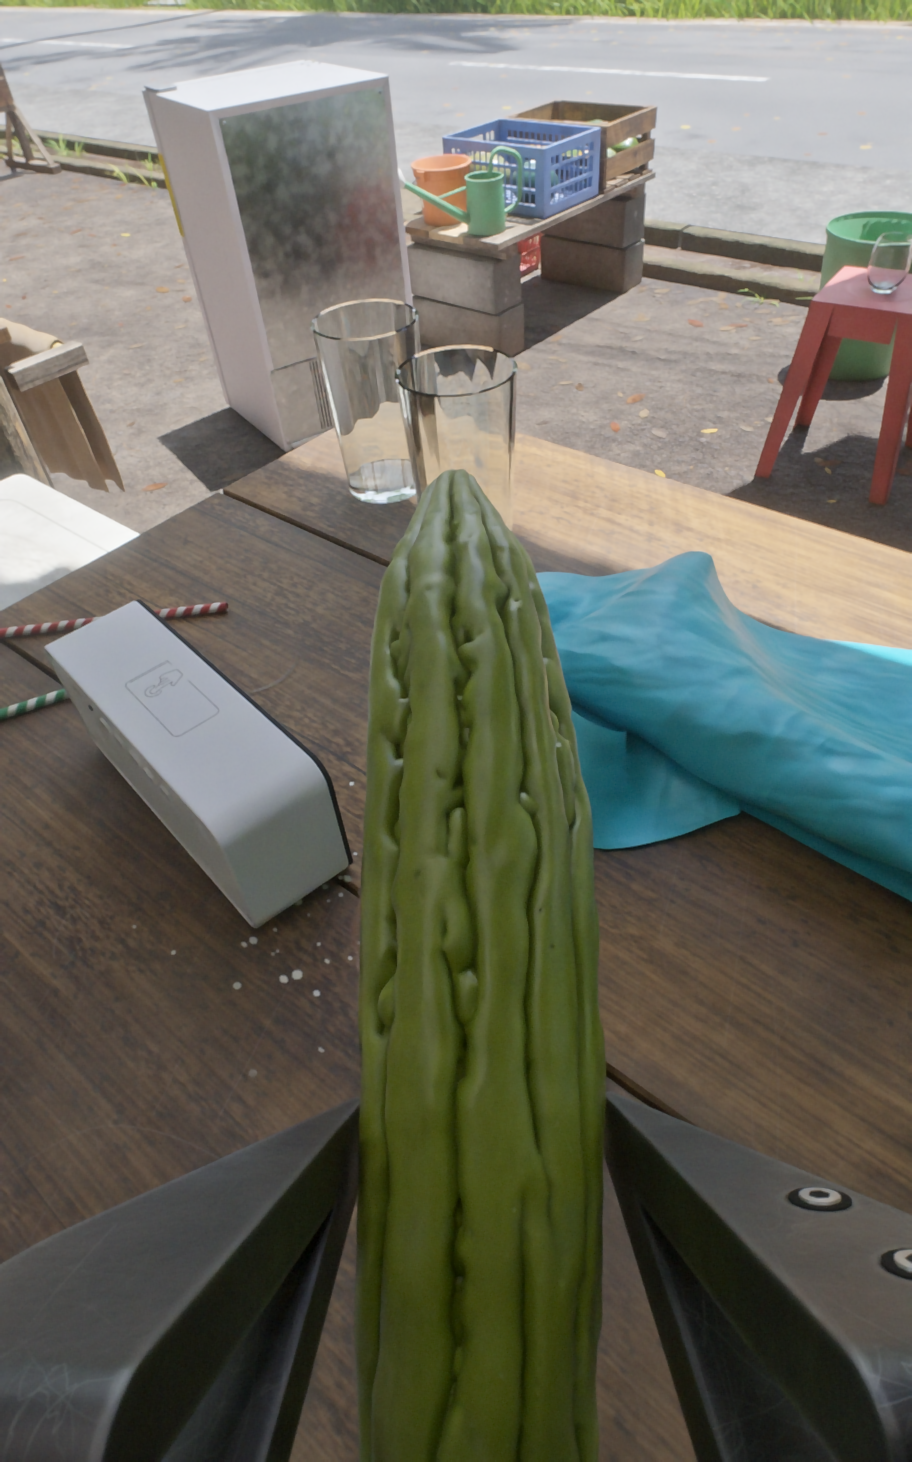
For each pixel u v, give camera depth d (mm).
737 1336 98
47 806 424
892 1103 300
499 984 116
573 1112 115
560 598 483
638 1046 320
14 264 4139
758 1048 316
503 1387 103
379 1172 117
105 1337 65
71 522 1015
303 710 460
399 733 136
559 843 127
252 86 2154
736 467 2360
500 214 2693
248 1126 308
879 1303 67
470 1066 114
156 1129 310
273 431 2573
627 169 3003
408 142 5110
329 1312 267
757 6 7895
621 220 3160
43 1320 67
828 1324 65
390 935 125
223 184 2079
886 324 1962
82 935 370
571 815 134
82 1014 344
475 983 117
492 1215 108
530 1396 104
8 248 4339
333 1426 247
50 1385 60
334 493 620
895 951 340
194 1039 333
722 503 577
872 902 356
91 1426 58
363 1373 113
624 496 591
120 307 3606
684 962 342
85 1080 324
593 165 2852
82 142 5807
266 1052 327
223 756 341
